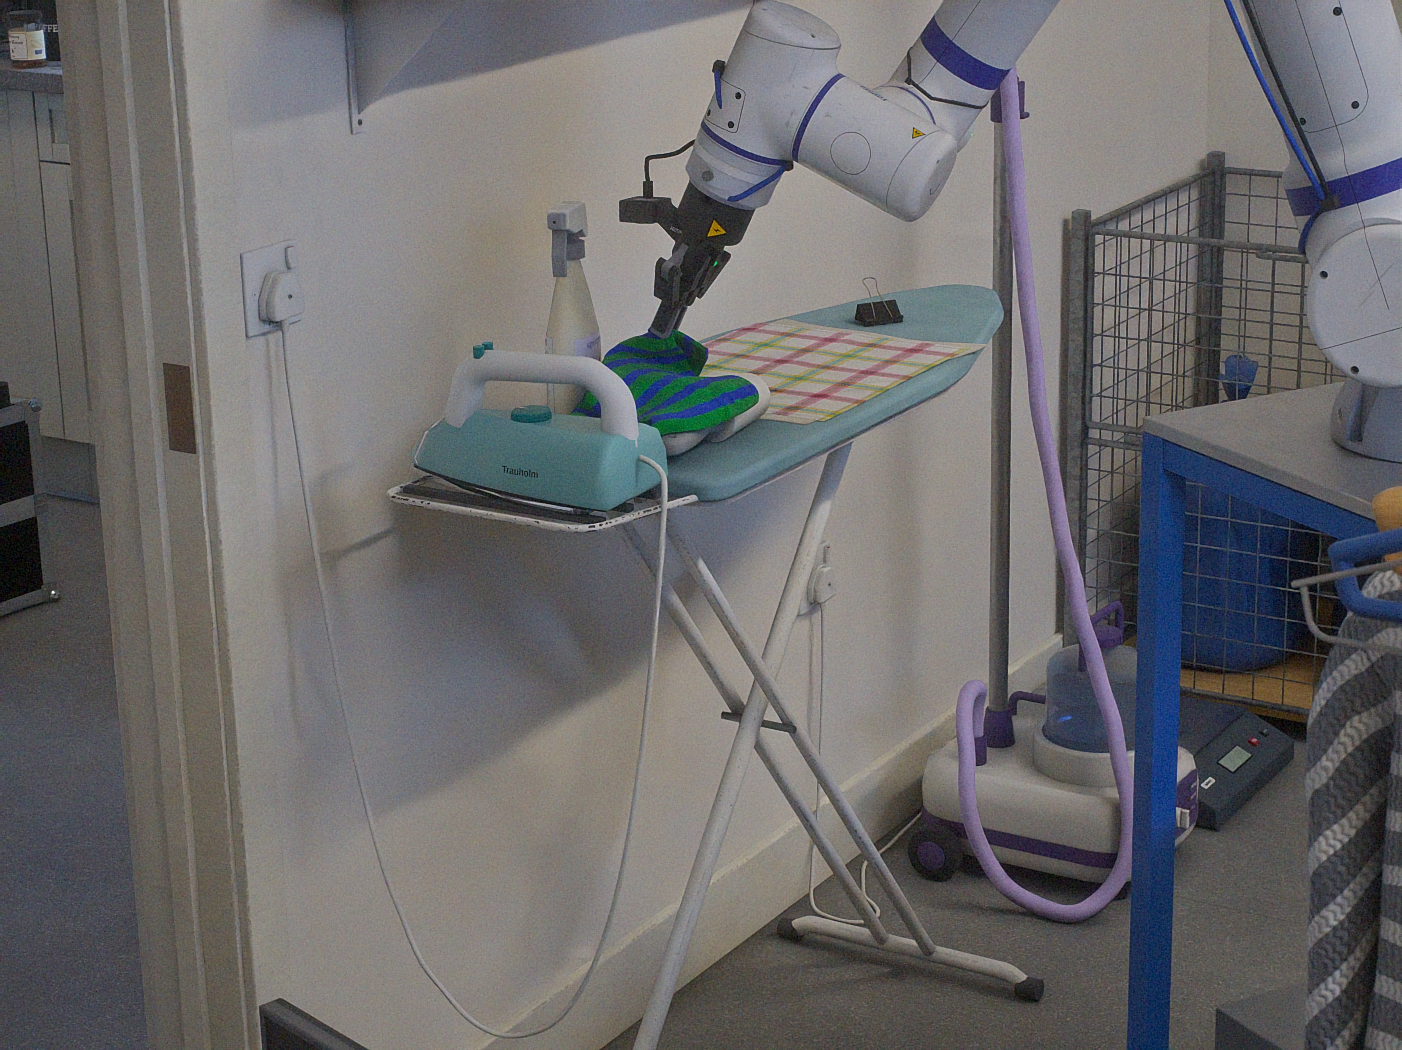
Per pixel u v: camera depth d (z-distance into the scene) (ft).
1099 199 15.289
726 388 9.951
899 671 14.051
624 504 9.435
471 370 9.552
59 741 15.472
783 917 12.989
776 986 12.543
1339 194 8.695
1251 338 16.627
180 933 10.018
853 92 9.457
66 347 19.096
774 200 12.365
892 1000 12.393
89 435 19.205
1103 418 15.755
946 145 9.391
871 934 12.725
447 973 11.076
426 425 10.455
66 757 15.252
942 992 12.454
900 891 12.190
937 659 14.398
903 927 13.073
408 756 10.653
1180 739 14.497
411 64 10.076
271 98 9.466
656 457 9.480
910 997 12.416
